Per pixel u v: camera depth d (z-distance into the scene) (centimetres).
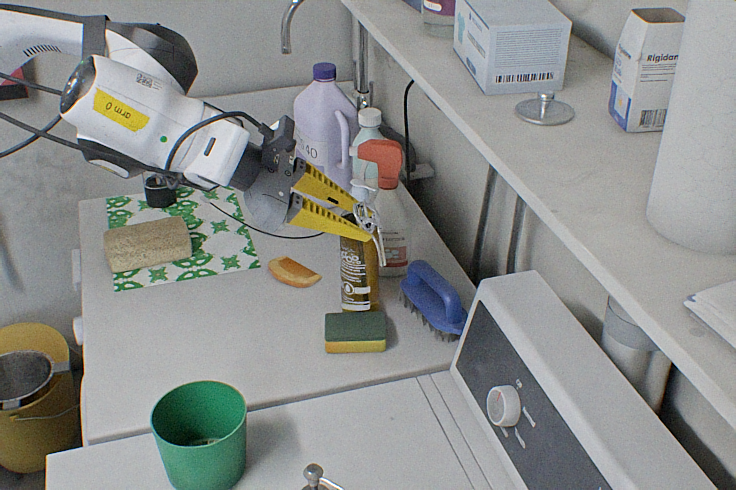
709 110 67.2
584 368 104.0
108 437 117.3
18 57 101.1
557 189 82.5
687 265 71.4
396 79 202.5
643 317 66.5
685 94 68.8
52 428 227.0
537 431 104.1
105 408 121.1
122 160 87.7
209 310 140.3
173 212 166.6
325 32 232.5
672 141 71.5
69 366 226.7
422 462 112.4
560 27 98.5
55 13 98.8
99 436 116.9
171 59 97.2
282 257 152.6
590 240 74.8
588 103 99.7
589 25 116.0
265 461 112.7
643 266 71.3
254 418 119.4
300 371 127.6
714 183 69.7
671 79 89.9
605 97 101.2
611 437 94.4
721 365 60.8
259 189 94.0
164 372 127.5
